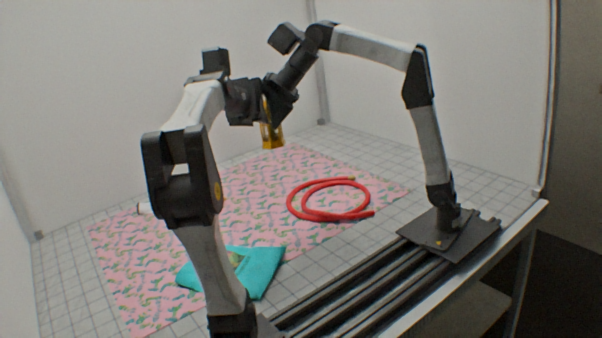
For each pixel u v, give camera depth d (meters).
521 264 1.290
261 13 1.648
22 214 1.283
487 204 1.159
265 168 1.611
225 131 1.713
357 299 0.863
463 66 1.266
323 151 1.687
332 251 1.080
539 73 1.053
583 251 1.849
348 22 1.628
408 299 0.861
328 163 1.569
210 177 0.540
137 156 1.519
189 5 1.465
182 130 0.548
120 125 1.447
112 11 1.308
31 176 1.298
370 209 1.232
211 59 0.772
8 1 1.088
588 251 1.839
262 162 1.668
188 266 1.053
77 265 1.171
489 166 1.324
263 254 1.061
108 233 1.320
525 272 1.289
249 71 1.697
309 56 0.932
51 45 1.220
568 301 1.589
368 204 1.260
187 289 1.012
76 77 1.303
